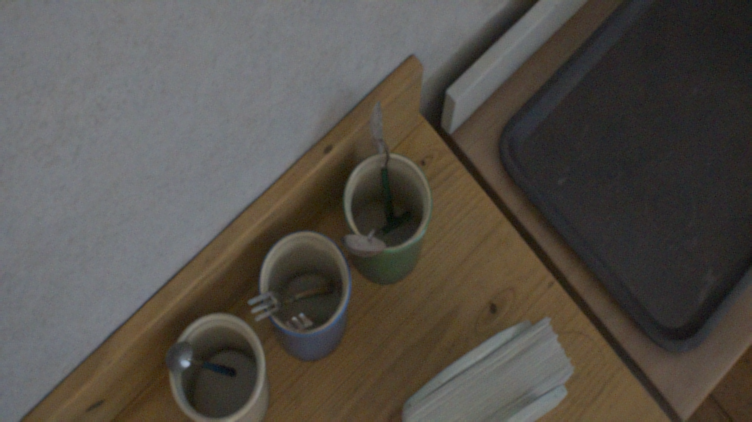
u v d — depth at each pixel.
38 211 0.640
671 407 1.008
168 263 0.859
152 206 0.760
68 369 0.851
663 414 0.965
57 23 0.526
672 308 1.034
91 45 0.562
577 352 0.984
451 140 1.106
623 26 1.139
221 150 0.785
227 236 0.896
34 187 0.617
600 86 1.118
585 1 1.153
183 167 0.755
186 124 0.712
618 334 1.031
